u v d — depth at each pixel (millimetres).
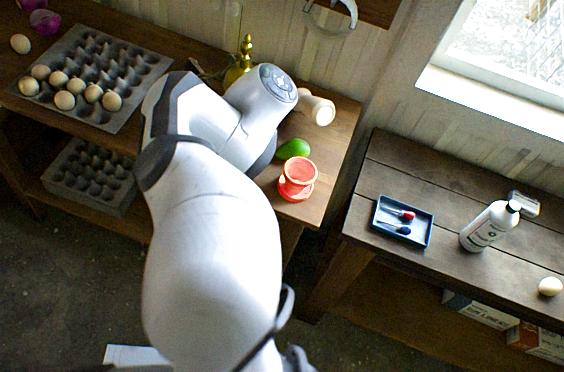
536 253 1171
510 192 1257
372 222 1114
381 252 1116
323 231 1948
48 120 1070
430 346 1578
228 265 291
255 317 289
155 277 296
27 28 1221
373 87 1244
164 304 281
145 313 292
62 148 1755
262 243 330
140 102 1114
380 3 1006
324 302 1546
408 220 1157
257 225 343
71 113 1058
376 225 1110
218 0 1043
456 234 1162
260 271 305
